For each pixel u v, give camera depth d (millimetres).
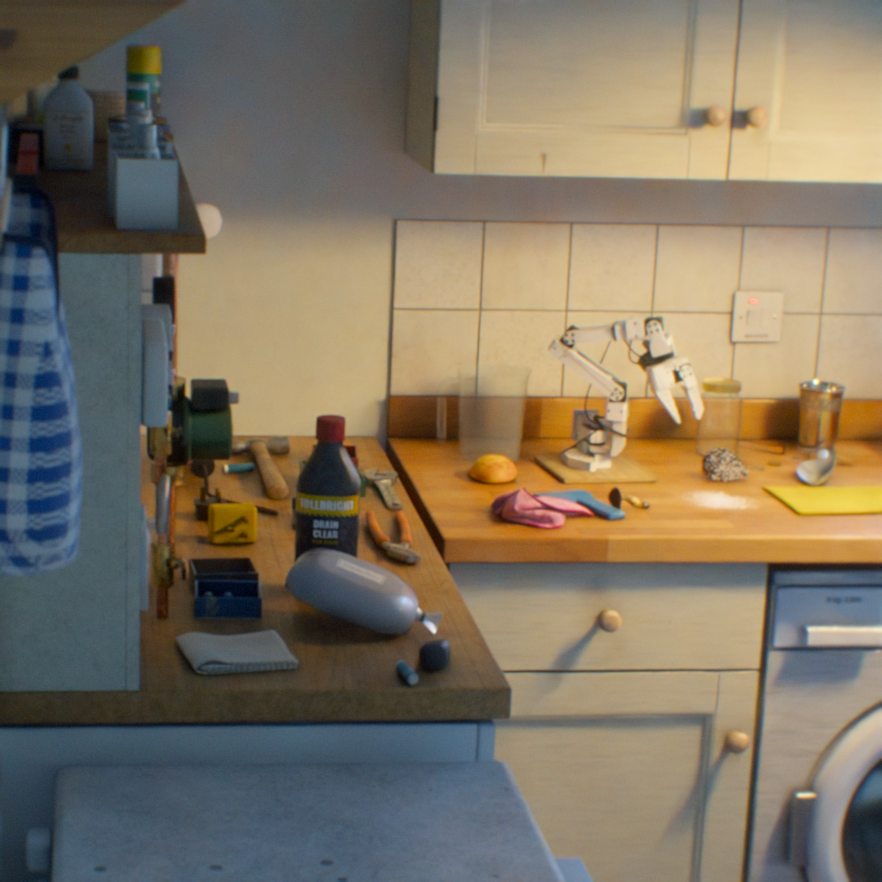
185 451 2953
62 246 2377
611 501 3355
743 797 3373
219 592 2852
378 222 3698
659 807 3372
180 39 3582
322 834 2320
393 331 3743
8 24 1575
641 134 3384
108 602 2490
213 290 3697
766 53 3371
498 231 3717
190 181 3645
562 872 2292
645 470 3576
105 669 2510
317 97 3631
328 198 3678
